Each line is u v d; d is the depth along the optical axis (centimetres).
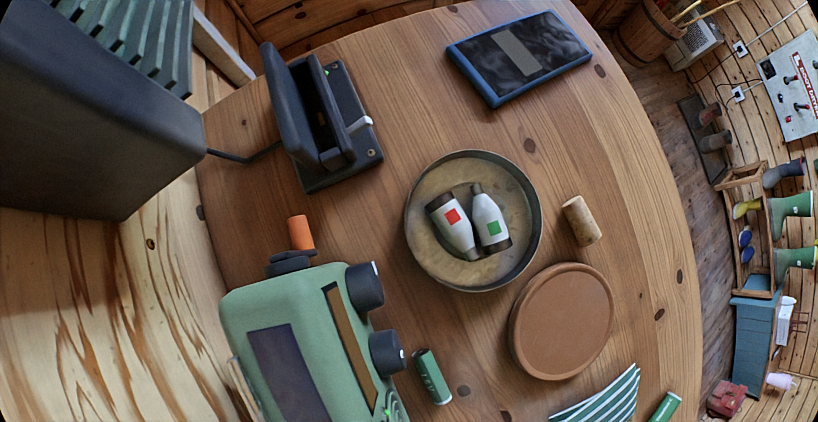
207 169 21.9
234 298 10.9
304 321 10.7
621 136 22.3
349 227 21.4
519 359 18.9
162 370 9.7
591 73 22.9
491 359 20.5
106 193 7.5
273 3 49.3
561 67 21.8
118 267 9.5
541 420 19.8
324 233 21.4
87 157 5.2
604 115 22.4
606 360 20.3
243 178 21.8
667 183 21.9
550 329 19.2
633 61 106.3
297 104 17.4
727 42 64.1
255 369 10.3
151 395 8.0
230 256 21.2
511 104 22.4
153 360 9.4
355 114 21.0
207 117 22.4
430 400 20.1
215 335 16.9
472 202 20.0
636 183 21.8
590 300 19.4
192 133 9.7
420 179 21.0
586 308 19.4
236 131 22.2
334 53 22.9
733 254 99.7
